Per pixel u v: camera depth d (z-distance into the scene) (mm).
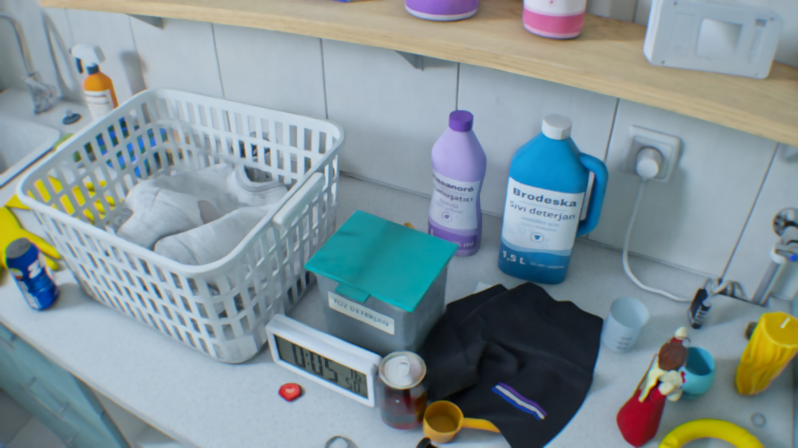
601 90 624
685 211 880
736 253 877
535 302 869
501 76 889
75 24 1253
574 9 654
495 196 1031
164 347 819
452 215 925
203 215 849
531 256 889
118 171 965
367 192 1108
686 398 726
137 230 802
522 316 851
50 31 1314
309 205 817
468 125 837
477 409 741
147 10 845
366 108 1039
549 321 843
